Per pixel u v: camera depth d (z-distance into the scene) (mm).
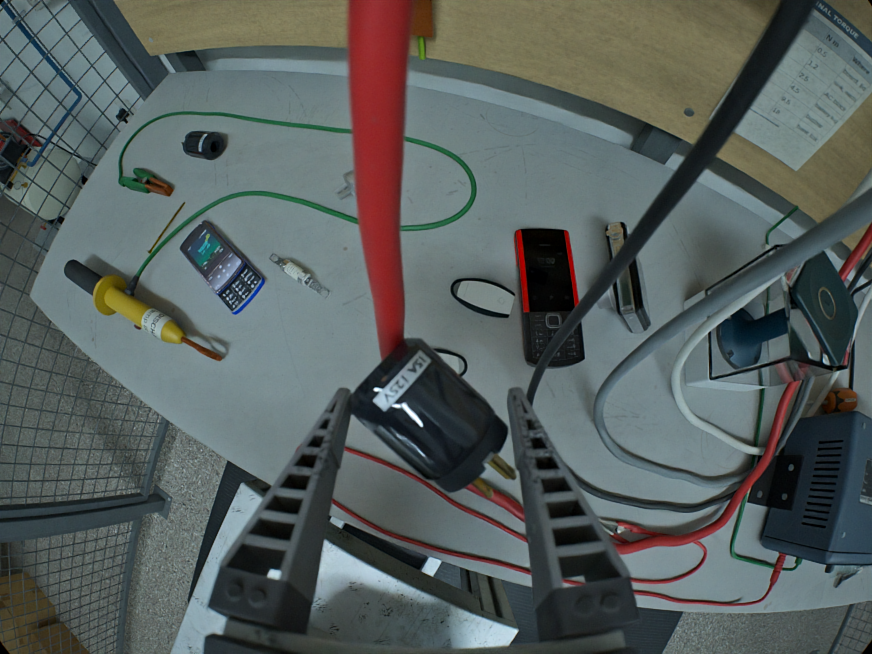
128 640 823
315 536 92
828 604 207
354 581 296
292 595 70
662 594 255
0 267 1387
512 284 346
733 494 269
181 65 472
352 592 292
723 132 61
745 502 268
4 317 1270
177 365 334
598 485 292
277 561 84
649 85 284
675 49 232
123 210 399
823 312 171
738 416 299
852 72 126
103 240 388
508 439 308
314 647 61
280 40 379
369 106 58
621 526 274
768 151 265
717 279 341
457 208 370
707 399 307
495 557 279
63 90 677
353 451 305
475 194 369
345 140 403
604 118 425
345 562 301
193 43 398
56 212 779
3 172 626
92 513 666
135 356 339
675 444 297
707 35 201
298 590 74
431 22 300
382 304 117
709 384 289
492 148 392
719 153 311
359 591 293
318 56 480
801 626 717
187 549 970
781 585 235
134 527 874
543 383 320
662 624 843
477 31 307
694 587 253
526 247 340
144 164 421
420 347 128
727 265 345
